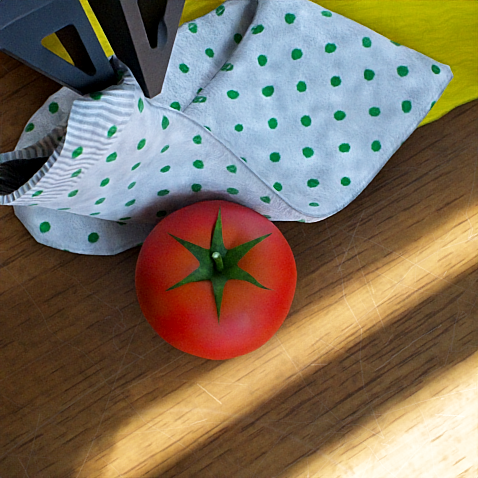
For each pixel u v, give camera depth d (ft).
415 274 1.418
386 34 1.521
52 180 1.136
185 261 1.269
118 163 1.196
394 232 1.438
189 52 1.463
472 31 1.529
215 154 1.275
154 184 1.307
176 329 1.266
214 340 1.264
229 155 1.278
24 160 1.233
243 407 1.361
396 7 1.521
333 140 1.434
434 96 1.431
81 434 1.350
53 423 1.354
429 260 1.425
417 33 1.525
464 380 1.372
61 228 1.421
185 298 1.254
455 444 1.345
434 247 1.431
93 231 1.419
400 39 1.522
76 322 1.397
